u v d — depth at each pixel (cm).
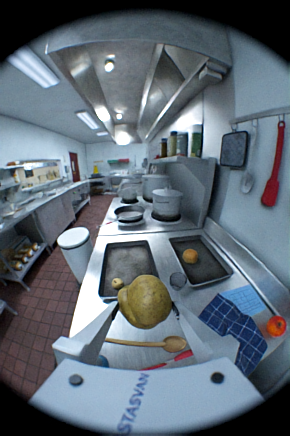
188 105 75.4
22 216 107.5
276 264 29.7
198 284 39.1
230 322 25.6
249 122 32.2
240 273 43.3
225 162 52.9
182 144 64.3
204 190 69.1
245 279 39.9
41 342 57.4
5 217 96.1
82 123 223.7
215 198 69.6
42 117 135.3
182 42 17.5
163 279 45.1
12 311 66.6
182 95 64.2
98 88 90.3
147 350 22.0
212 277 43.7
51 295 106.9
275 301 24.5
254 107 26.2
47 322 77.3
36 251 139.6
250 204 43.5
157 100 94.2
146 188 121.7
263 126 26.6
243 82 23.7
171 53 34.6
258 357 12.8
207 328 6.4
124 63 60.5
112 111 181.4
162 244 66.0
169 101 81.7
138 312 11.0
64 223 221.5
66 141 299.4
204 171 62.9
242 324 22.9
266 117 23.5
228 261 51.1
